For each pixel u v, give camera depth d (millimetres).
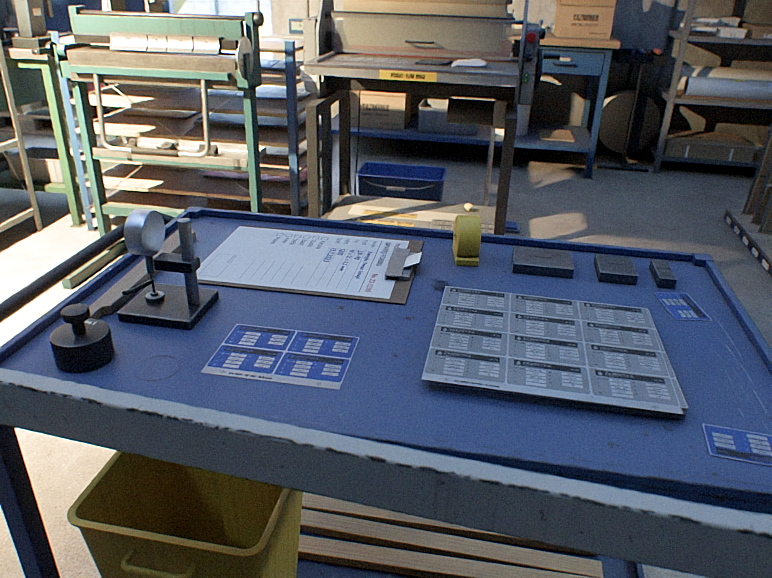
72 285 2610
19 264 2811
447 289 887
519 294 879
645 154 4732
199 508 1130
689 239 3277
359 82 2549
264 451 544
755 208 3440
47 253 2923
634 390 684
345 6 2438
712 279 973
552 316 826
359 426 644
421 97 4859
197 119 3081
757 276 2895
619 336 785
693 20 3954
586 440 633
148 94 3036
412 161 4442
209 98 2979
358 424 646
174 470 1107
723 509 474
